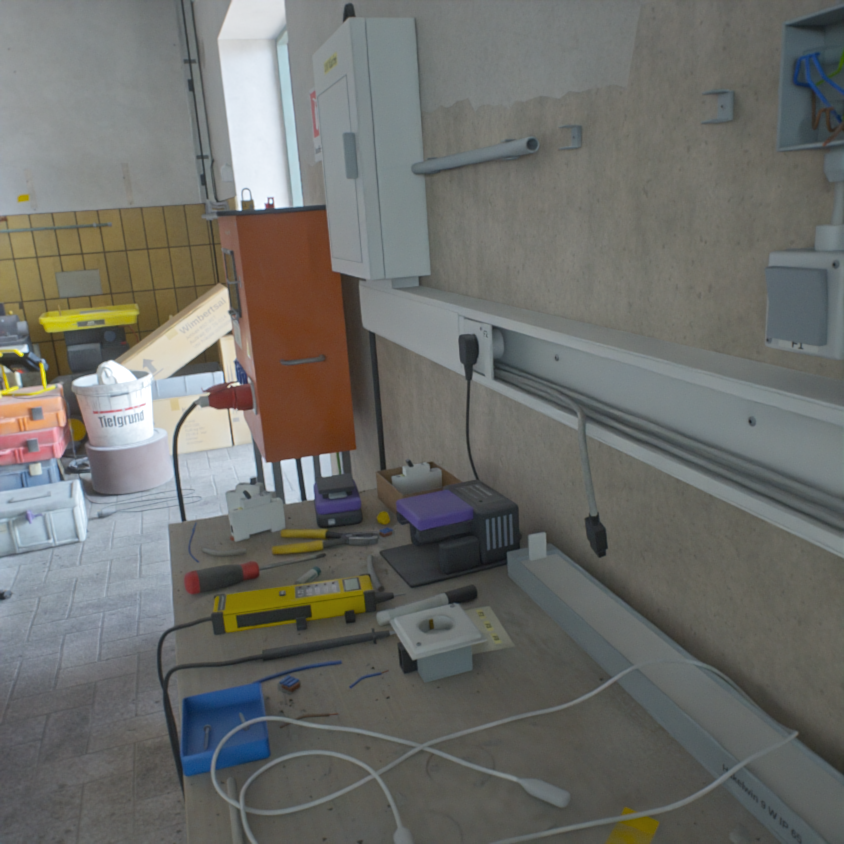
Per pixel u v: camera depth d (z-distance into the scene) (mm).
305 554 1204
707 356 750
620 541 996
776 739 691
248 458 4680
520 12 1049
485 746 753
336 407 2089
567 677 853
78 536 3574
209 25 4676
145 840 1828
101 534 3670
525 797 685
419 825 662
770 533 734
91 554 3452
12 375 4605
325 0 2012
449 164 1294
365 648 935
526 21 1037
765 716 713
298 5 2318
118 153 5630
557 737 759
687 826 643
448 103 1332
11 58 5298
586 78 921
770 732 701
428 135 1439
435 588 1070
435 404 1627
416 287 1572
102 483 4181
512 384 1173
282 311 1987
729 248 731
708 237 756
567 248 1016
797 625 717
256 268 1943
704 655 860
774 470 711
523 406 1216
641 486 931
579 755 733
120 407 4084
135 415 4144
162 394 4748
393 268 1509
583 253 980
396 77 1430
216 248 5973
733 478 713
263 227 1926
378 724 796
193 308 4760
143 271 5847
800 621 713
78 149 5545
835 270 557
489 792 694
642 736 750
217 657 937
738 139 700
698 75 737
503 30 1103
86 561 3383
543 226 1070
